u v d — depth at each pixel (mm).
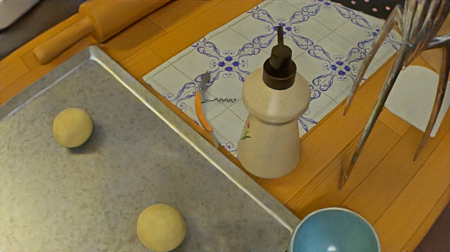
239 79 602
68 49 646
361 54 632
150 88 595
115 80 603
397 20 384
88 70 616
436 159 524
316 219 430
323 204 491
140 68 618
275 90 408
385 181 507
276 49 387
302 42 646
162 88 594
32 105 579
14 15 670
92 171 517
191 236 469
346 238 441
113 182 508
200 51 635
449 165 518
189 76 606
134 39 654
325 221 437
